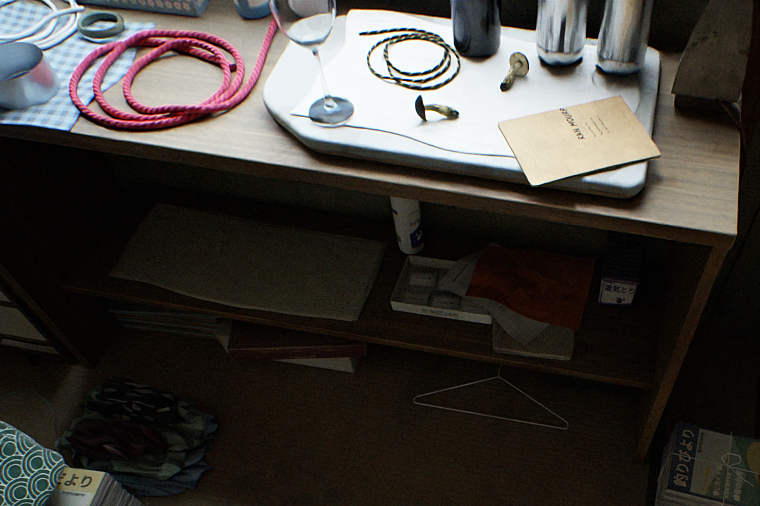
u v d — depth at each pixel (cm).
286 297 154.5
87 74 108.7
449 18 119.8
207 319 168.3
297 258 160.5
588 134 99.8
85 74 108.7
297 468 158.7
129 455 148.7
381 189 100.6
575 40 104.0
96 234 162.6
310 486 156.6
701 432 150.6
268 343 160.3
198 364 172.0
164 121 102.2
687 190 100.1
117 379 149.2
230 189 169.5
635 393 172.1
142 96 106.5
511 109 102.8
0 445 117.6
